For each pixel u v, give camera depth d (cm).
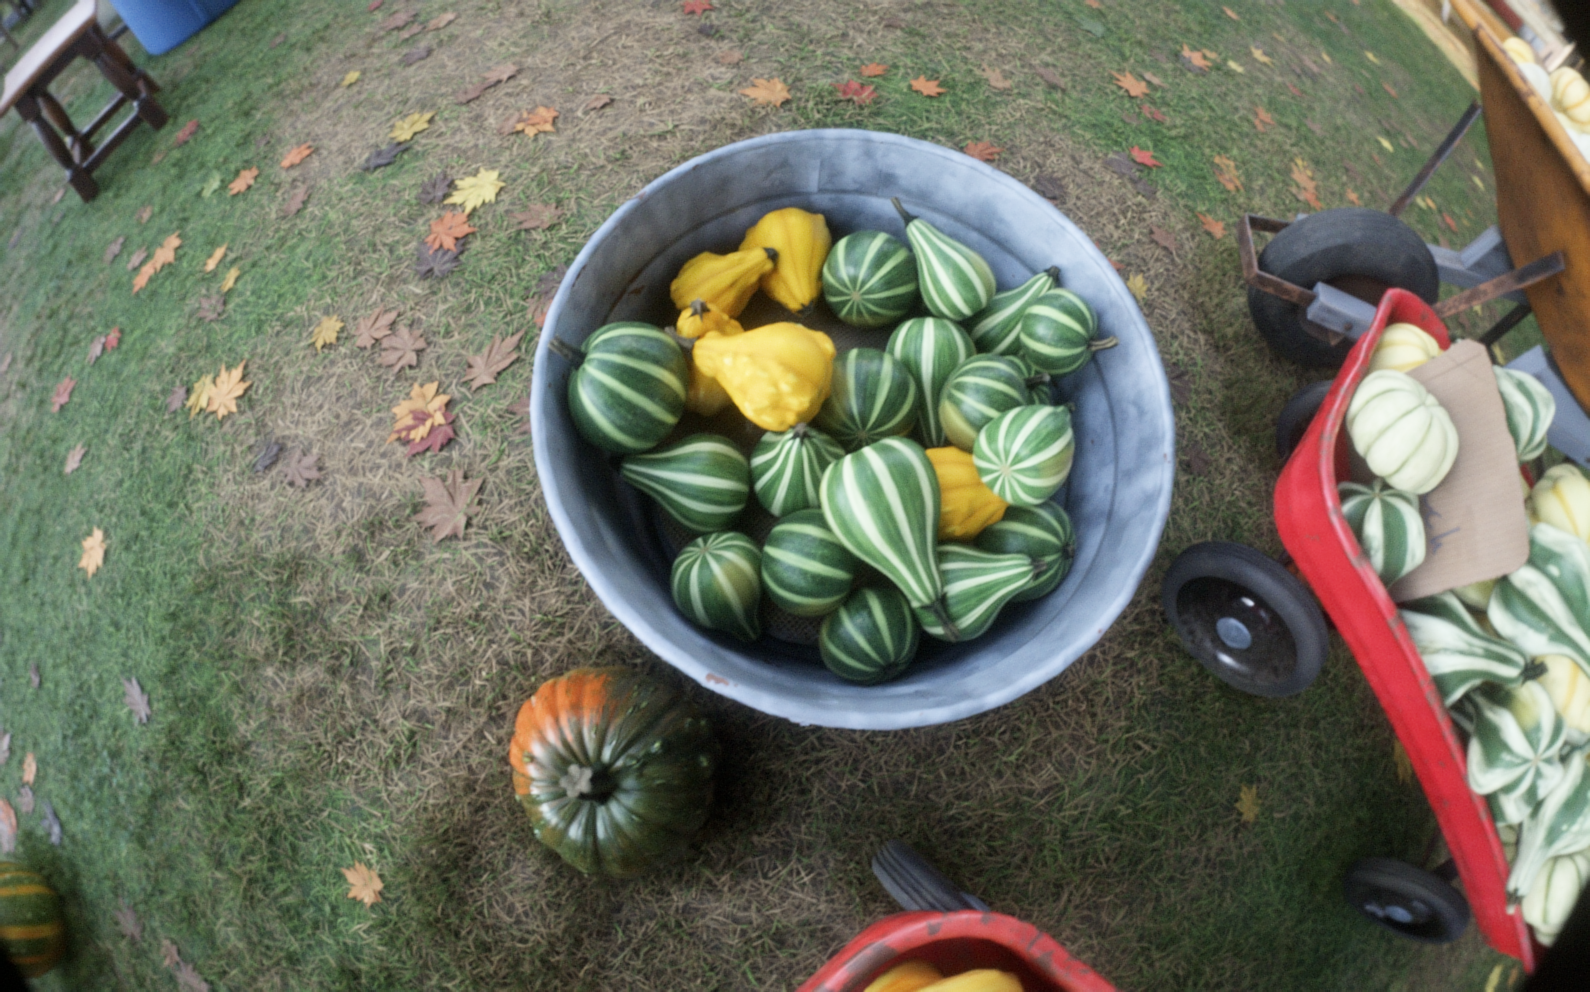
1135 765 61.7
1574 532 27.3
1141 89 104.0
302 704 61.0
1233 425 78.2
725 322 54.5
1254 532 72.4
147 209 89.6
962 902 41.1
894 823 59.4
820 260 61.5
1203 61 112.5
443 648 65.0
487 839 56.6
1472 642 31.6
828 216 66.4
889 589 51.3
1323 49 131.7
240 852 52.5
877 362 52.3
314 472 71.0
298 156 92.3
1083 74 104.3
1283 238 66.3
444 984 50.8
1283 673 52.3
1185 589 61.6
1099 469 56.3
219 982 44.7
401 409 74.4
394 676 63.1
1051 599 52.2
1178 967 53.0
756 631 54.8
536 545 68.4
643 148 90.8
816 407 50.2
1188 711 63.8
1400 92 131.6
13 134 116.7
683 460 51.4
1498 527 29.7
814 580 47.5
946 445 61.2
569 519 43.4
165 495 69.0
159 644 61.6
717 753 54.4
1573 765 22.4
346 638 64.4
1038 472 42.9
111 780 53.0
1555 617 23.6
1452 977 44.0
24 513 64.9
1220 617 58.0
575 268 50.2
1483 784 26.0
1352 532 39.8
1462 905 33.6
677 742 49.9
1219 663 62.1
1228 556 53.6
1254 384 80.3
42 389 74.3
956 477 49.7
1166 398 48.0
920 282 58.6
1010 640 50.7
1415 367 41.5
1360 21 154.7
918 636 50.7
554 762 46.8
